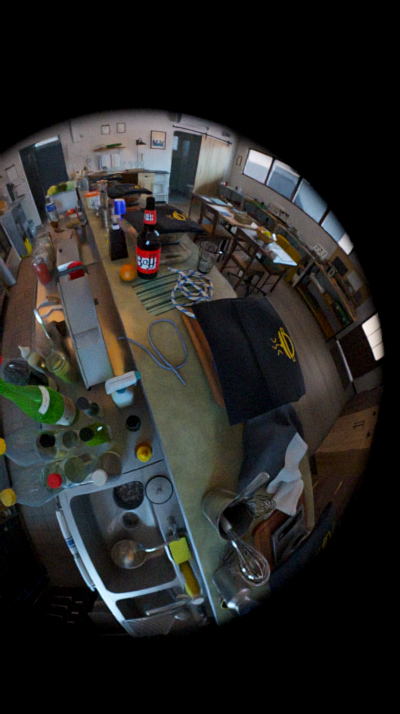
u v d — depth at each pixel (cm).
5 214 136.7
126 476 53.5
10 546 67.5
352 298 106.8
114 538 61.2
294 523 24.4
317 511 48.2
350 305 112.0
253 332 33.3
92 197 78.2
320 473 97.5
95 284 83.1
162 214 53.9
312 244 148.1
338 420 115.6
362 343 111.7
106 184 86.7
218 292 55.7
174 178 331.1
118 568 51.8
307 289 201.0
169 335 48.8
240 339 32.1
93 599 63.4
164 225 48.5
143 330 49.3
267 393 28.1
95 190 80.0
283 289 203.6
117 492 69.4
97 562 43.6
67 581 82.0
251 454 34.9
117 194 67.8
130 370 66.5
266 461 32.1
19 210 170.5
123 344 70.4
